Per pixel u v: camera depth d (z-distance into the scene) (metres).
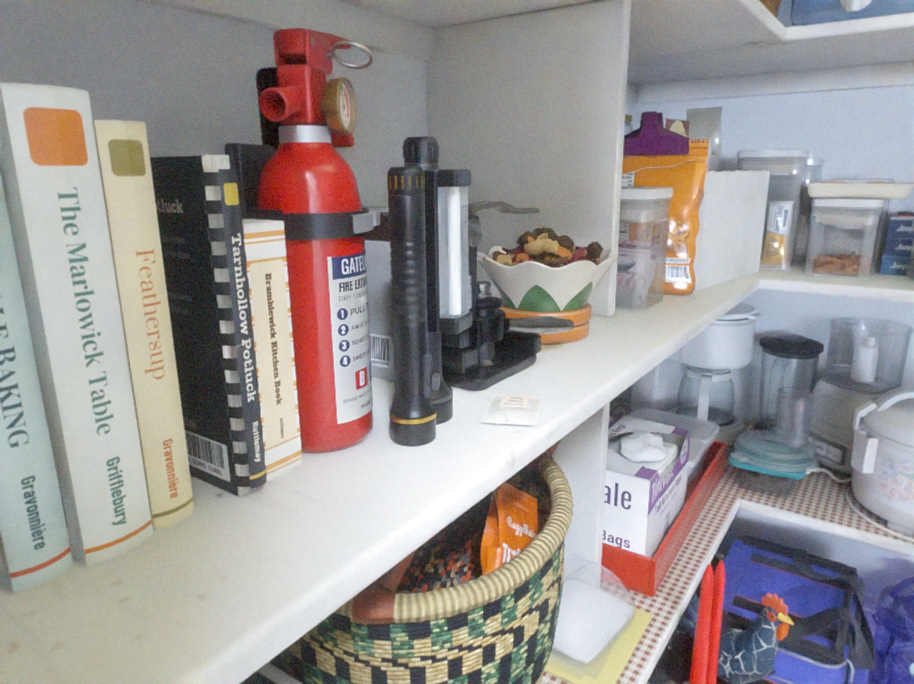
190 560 0.316
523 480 0.774
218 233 0.334
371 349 0.586
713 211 0.986
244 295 0.348
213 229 0.334
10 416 0.278
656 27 0.892
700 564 0.993
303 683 0.569
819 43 1.021
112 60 0.556
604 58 0.751
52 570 0.301
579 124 0.786
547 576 0.599
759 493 1.206
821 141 1.329
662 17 0.833
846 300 1.364
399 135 0.873
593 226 0.804
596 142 0.778
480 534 0.780
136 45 0.571
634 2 0.756
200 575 0.304
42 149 0.267
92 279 0.291
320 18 0.711
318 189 0.391
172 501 0.345
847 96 1.287
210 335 0.358
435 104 0.900
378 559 0.326
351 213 0.401
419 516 0.356
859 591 1.227
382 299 0.566
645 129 0.933
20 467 0.284
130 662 0.251
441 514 0.369
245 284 0.348
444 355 0.563
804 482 1.246
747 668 1.044
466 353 0.553
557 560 0.622
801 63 1.219
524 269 0.660
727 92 1.393
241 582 0.299
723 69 1.283
